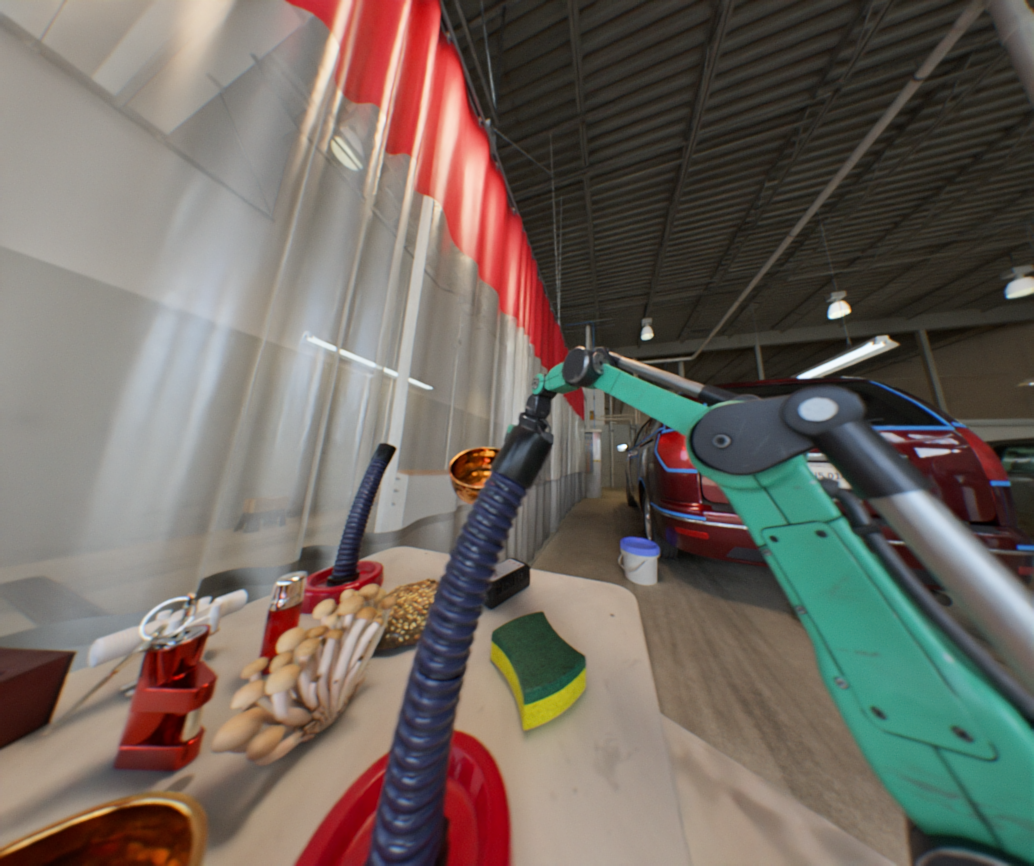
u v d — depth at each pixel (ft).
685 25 8.479
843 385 5.421
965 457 4.210
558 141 11.756
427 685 0.369
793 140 11.365
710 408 0.557
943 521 0.262
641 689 0.717
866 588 0.366
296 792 0.477
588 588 1.278
